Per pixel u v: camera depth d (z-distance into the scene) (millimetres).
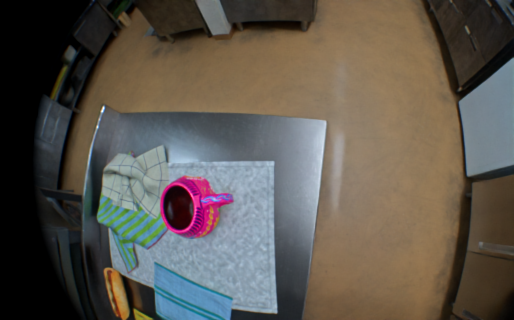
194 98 1310
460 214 1127
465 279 857
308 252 348
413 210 1145
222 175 371
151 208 353
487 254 740
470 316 690
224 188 367
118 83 1395
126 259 334
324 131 389
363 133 1238
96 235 333
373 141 1228
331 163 1207
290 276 340
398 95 1289
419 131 1239
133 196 349
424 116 1259
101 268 326
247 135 390
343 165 1203
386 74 1322
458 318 801
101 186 367
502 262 604
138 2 814
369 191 1173
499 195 747
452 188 1162
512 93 658
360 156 1212
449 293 1018
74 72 1190
